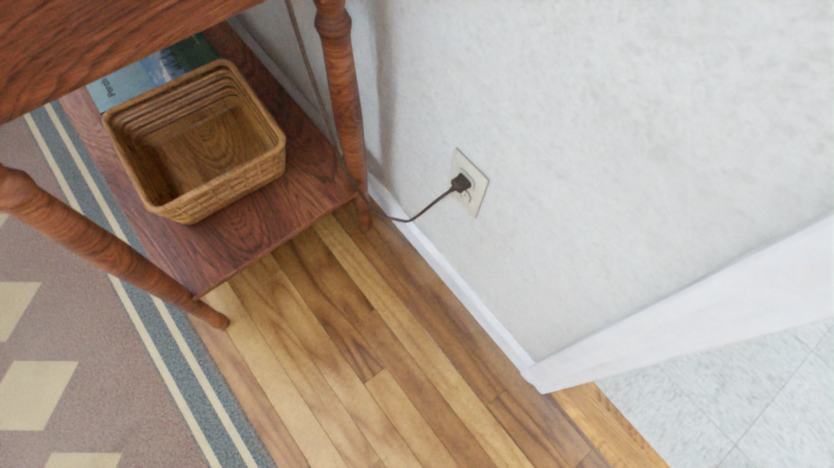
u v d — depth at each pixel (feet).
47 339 3.033
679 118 1.041
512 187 1.836
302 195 2.844
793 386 3.086
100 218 3.430
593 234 1.573
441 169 2.303
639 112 1.122
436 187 2.497
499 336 2.994
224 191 2.609
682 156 1.094
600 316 1.858
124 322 3.101
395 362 3.063
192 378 2.962
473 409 2.953
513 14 1.276
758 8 0.790
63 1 1.095
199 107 2.962
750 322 1.175
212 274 2.602
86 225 1.662
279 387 2.968
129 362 2.990
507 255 2.256
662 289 1.441
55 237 1.582
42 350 3.002
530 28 1.255
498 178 1.886
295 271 3.314
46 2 1.073
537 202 1.748
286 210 2.795
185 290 2.465
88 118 3.042
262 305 3.197
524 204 1.836
